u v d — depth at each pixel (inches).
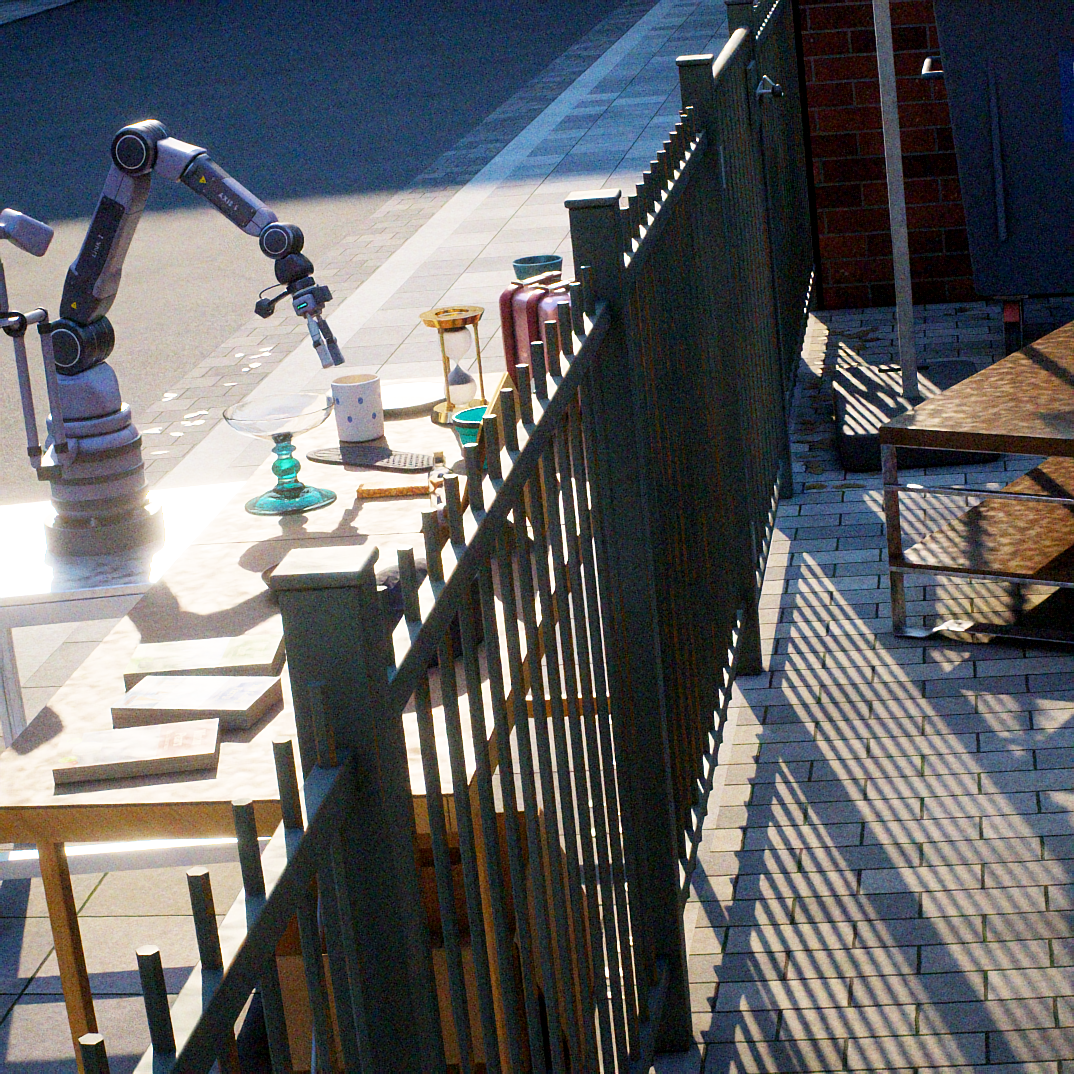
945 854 169.61
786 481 254.12
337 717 75.27
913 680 201.98
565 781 115.38
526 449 107.63
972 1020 146.68
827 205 334.22
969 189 288.01
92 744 116.71
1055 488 225.77
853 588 225.57
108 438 171.20
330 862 76.61
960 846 170.58
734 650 193.98
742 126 230.32
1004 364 223.84
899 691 199.97
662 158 167.94
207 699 120.50
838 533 241.72
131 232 168.50
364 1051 76.52
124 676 125.62
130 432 172.60
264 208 163.85
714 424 190.44
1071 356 224.45
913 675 203.07
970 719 192.64
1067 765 181.92
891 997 150.70
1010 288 290.71
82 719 122.33
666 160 172.29
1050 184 285.78
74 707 124.11
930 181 331.43
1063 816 173.36
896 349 312.37
